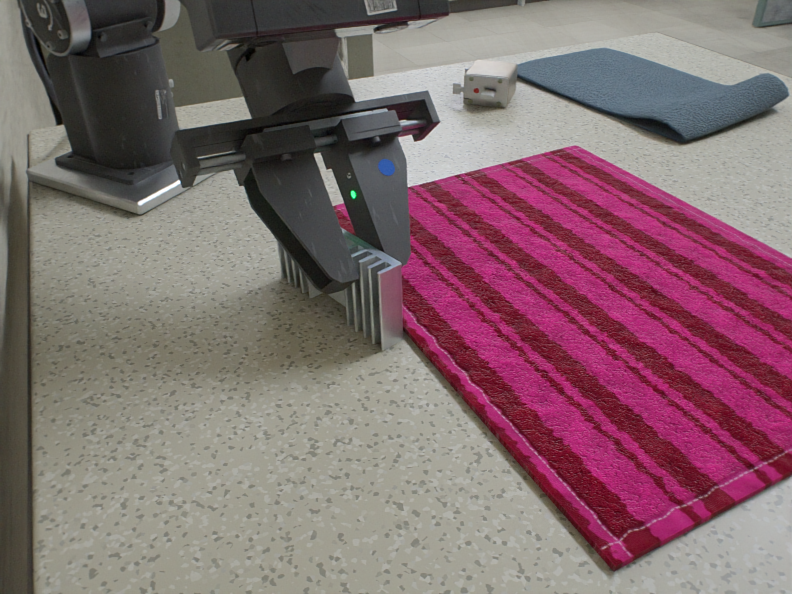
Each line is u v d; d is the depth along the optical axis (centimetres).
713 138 61.0
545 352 37.0
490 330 38.7
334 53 36.0
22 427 41.7
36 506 29.9
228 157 35.1
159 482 30.8
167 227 49.8
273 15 30.4
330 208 36.2
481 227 48.2
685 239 46.3
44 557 27.8
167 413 34.4
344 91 36.9
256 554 27.7
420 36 367.2
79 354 38.3
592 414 33.2
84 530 28.8
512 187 53.1
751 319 39.0
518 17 395.8
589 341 37.7
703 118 61.2
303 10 31.1
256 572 27.1
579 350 37.1
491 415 33.3
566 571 26.8
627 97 68.4
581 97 68.9
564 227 47.9
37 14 48.4
